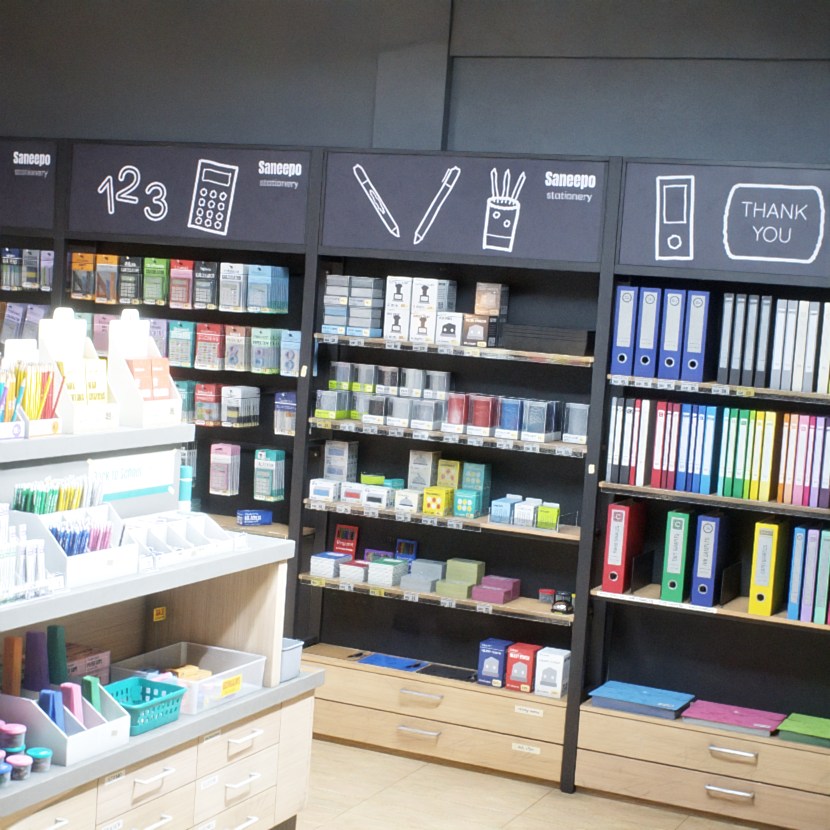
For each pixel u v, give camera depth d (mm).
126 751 4295
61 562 4063
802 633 5949
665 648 6168
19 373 4238
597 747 5964
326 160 6317
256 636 5026
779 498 5672
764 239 5627
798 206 5573
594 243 5884
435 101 6395
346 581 6382
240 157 6481
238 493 6829
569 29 6173
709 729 5785
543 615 6038
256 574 5016
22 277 6995
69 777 4074
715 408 5739
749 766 5731
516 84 6314
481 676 6184
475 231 6075
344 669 6388
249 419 6656
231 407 6578
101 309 7076
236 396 6577
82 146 6795
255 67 6827
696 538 5958
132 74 7084
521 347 6020
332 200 6319
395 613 6548
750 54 5891
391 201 6213
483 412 6121
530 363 6258
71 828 4141
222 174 6519
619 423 5891
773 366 5654
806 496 5624
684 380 5778
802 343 5613
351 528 6601
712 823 5791
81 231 6811
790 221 5587
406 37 6434
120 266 6787
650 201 5790
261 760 5015
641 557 6016
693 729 5810
